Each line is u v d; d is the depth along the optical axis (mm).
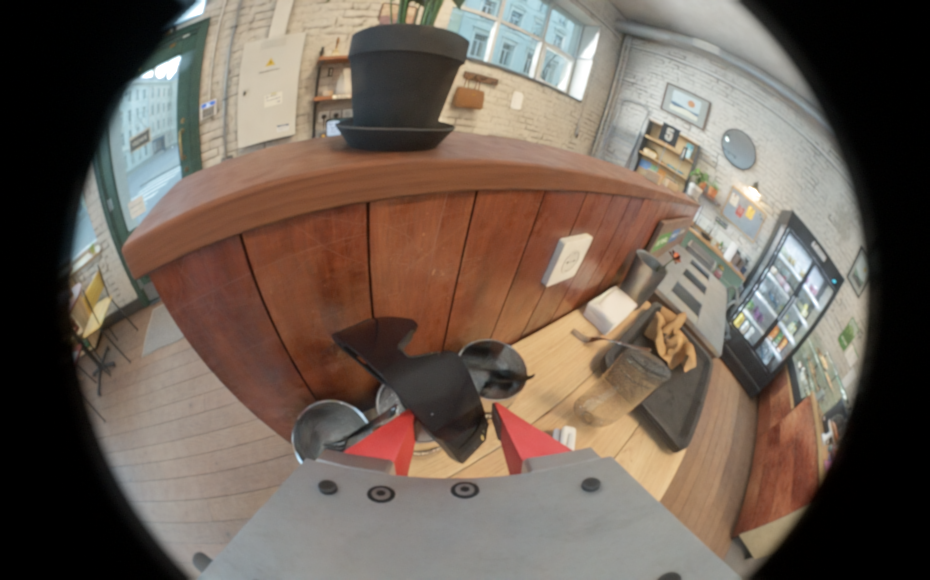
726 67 859
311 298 191
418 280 254
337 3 706
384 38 103
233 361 167
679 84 1702
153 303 1014
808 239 710
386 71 125
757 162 1268
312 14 682
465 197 219
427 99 155
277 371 211
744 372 1636
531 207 278
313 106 1284
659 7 843
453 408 155
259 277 148
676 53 1415
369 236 192
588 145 3254
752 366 1544
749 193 1549
